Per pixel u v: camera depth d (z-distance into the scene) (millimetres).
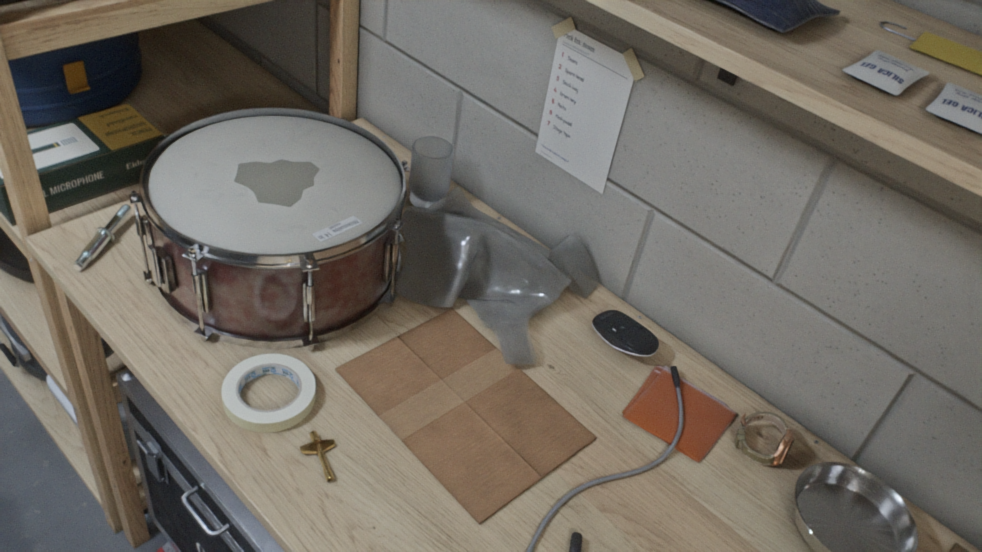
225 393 1027
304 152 1213
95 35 1156
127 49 1579
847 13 801
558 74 1209
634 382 1166
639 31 1084
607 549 956
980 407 959
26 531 1754
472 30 1302
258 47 1784
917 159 622
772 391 1166
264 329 1101
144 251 1140
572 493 1002
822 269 1033
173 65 1752
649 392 1144
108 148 1361
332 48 1519
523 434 1062
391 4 1415
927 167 619
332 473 982
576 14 1145
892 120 635
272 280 1046
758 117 1012
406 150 1537
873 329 1016
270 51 1756
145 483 1582
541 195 1341
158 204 1076
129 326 1113
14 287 1696
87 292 1150
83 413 1519
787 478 1073
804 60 699
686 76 1060
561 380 1149
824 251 1021
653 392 1145
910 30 789
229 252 1009
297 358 1112
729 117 1040
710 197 1109
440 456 1018
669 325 1255
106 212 1284
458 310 1227
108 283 1169
